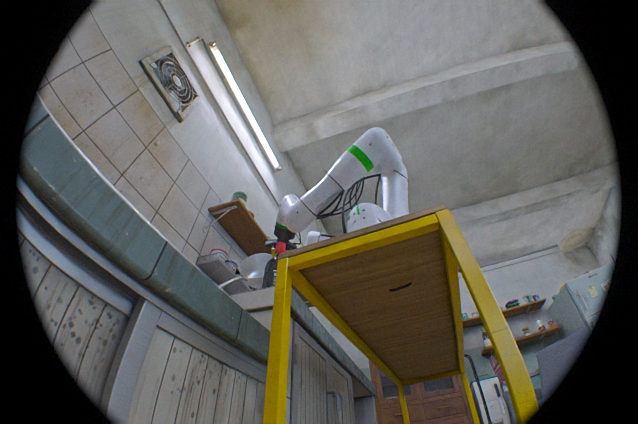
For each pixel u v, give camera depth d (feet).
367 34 7.913
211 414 1.143
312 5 7.344
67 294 0.771
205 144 5.036
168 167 3.840
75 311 0.780
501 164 11.308
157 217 3.393
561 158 11.083
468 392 3.594
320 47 8.158
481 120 9.893
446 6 7.315
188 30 5.345
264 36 7.884
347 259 1.774
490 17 7.441
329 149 10.666
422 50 8.224
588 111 9.410
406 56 8.359
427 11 7.436
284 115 9.666
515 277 9.017
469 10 7.351
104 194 0.873
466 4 7.239
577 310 5.955
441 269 1.891
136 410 0.801
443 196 12.516
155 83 3.903
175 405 0.976
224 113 6.040
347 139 10.385
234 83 6.585
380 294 2.103
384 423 6.133
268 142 8.721
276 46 8.098
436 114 9.740
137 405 0.815
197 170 4.537
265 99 9.247
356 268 1.848
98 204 0.841
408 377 4.001
